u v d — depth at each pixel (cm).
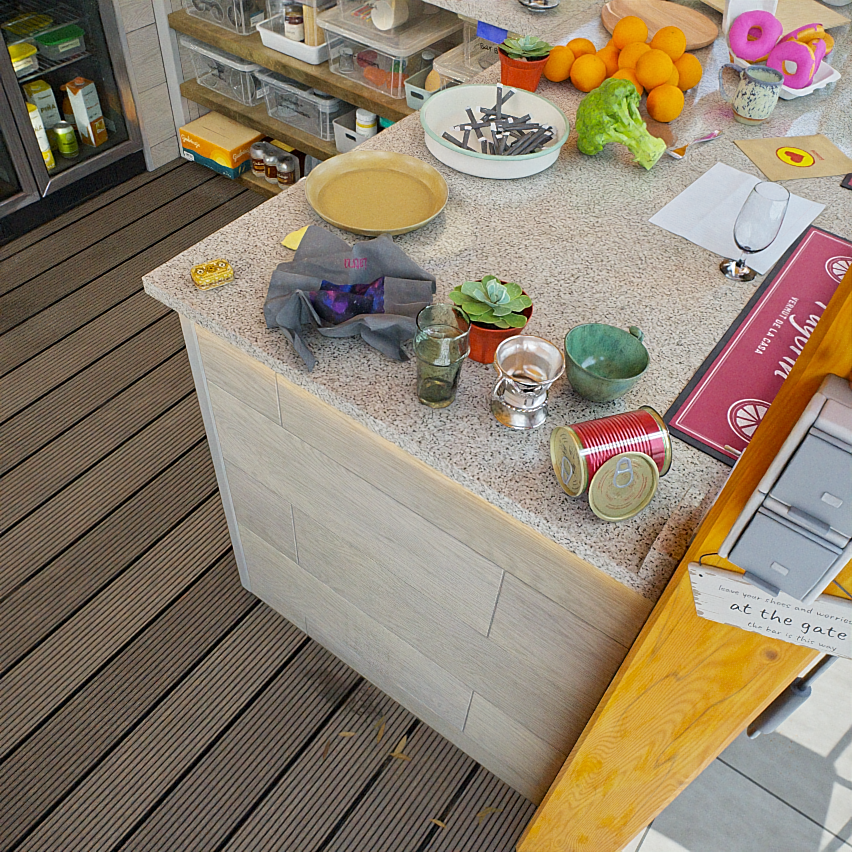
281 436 128.1
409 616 140.5
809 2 203.0
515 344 100.9
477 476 96.8
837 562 54.4
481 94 155.3
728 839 157.4
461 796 159.9
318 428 119.2
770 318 119.8
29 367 230.7
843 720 175.2
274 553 162.1
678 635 79.0
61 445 212.5
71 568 188.4
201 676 173.0
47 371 230.1
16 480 204.1
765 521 55.4
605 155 149.4
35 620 179.1
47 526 195.8
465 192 138.0
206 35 260.9
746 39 168.2
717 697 81.3
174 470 209.4
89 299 251.9
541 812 131.4
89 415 221.3
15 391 224.2
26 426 216.1
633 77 157.8
